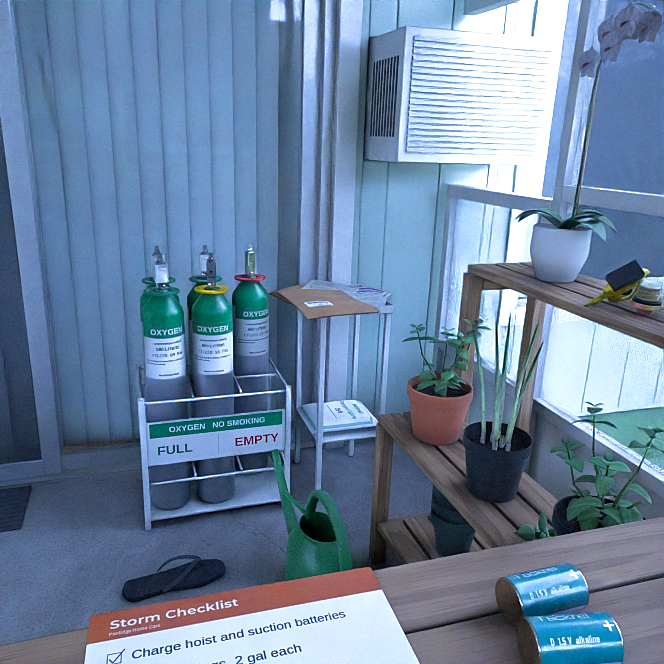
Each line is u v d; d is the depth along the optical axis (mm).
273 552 1694
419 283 2201
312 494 1458
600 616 428
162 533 1759
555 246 1305
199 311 1673
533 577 463
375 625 454
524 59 1800
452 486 1252
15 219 1776
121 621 452
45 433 1979
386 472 1584
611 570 526
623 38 1157
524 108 1845
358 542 1749
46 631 1409
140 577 1564
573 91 1497
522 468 1185
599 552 548
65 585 1550
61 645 430
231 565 1638
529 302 1595
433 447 1410
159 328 1636
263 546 1717
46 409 1958
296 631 446
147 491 1735
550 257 1316
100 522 1801
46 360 1914
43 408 1954
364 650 432
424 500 1965
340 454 2233
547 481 1712
